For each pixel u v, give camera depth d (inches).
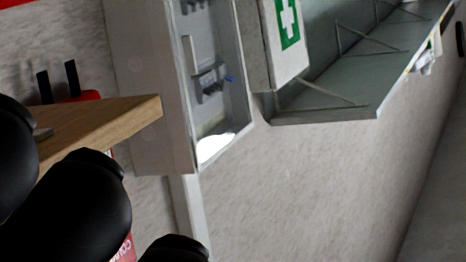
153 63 47.62
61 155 25.03
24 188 4.94
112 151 47.89
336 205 94.88
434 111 182.40
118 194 5.62
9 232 5.64
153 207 52.27
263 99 73.10
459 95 230.83
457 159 173.77
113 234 5.57
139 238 50.21
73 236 5.43
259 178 71.08
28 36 40.51
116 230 5.58
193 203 55.14
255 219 69.49
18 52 39.64
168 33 46.78
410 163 146.03
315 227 86.21
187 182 54.48
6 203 4.89
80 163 5.69
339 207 96.12
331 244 91.82
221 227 62.47
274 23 61.85
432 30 111.65
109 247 5.61
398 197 132.69
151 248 6.10
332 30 97.74
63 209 5.40
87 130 27.04
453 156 176.34
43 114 31.50
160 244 6.11
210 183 61.09
